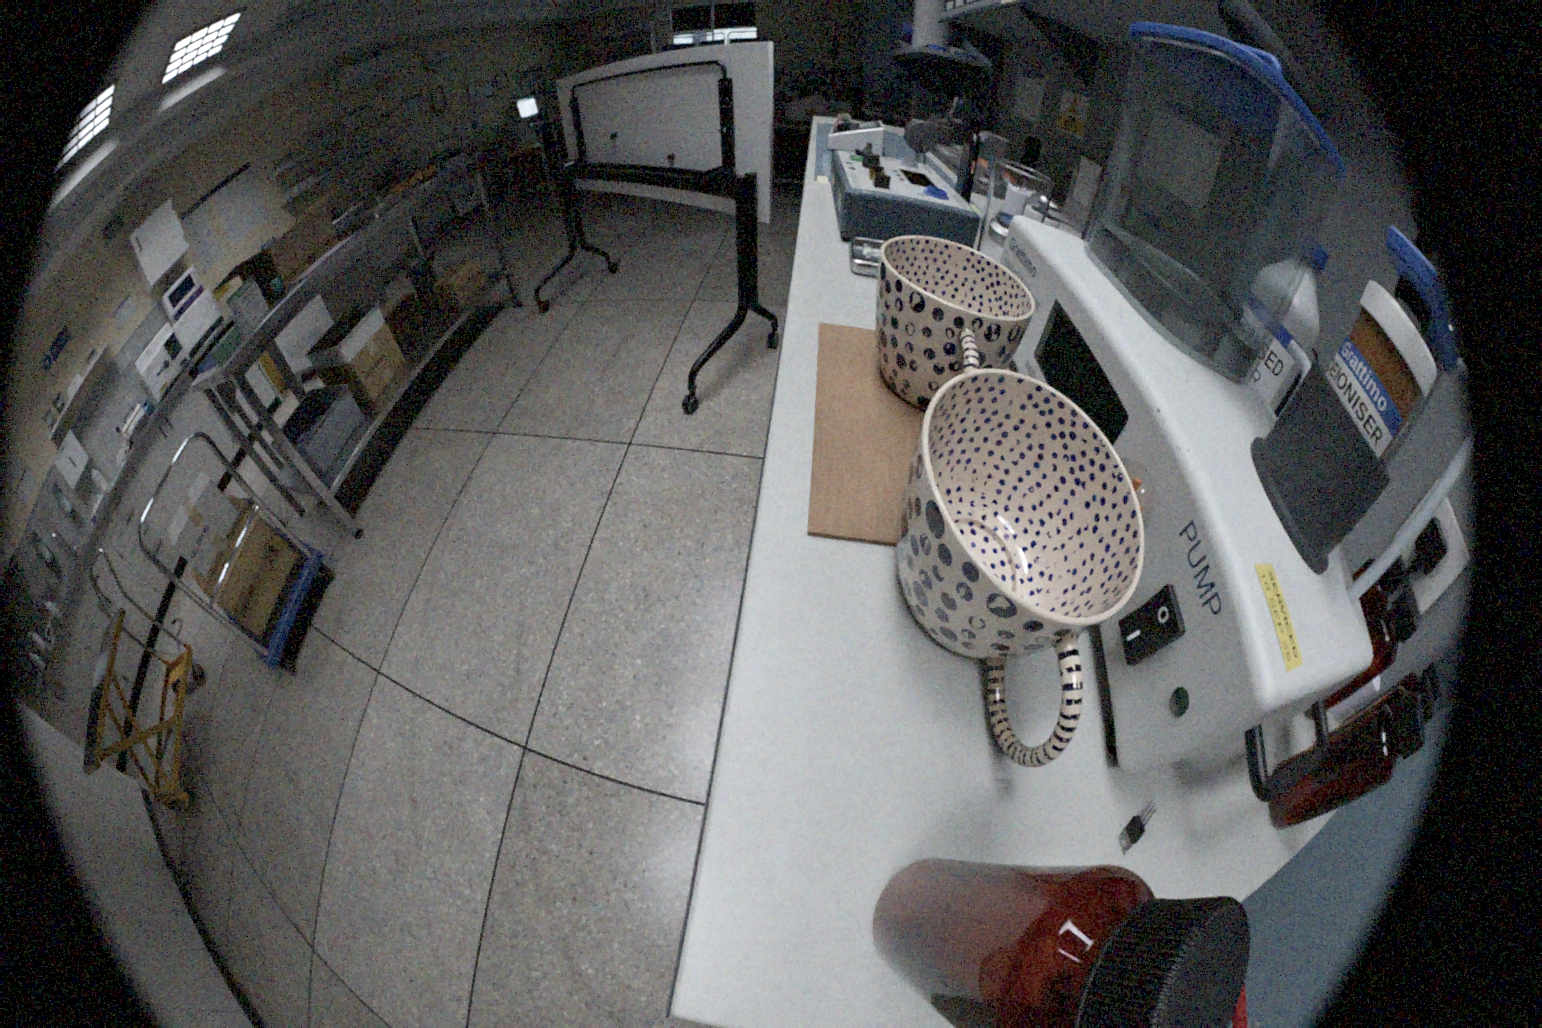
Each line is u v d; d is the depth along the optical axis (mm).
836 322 313
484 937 636
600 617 1147
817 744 152
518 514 1360
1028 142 662
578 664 1070
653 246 2596
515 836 803
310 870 596
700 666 1066
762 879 123
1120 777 121
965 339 182
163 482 408
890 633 175
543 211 3530
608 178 1526
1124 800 115
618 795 881
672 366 1773
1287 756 80
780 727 156
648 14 4791
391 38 1843
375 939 545
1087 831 112
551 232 3048
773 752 151
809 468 229
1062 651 103
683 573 1220
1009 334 183
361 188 2592
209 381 625
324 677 984
